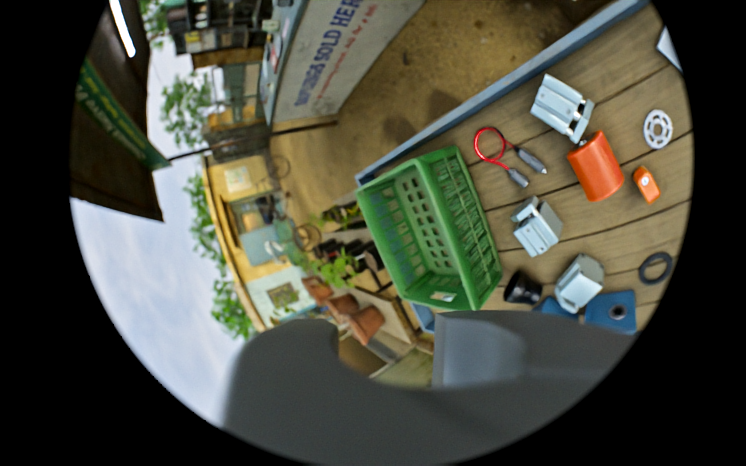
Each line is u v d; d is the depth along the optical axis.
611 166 0.190
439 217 0.395
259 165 6.727
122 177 0.728
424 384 1.364
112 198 0.556
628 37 0.139
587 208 0.276
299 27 1.058
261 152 6.916
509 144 0.396
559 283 0.291
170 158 1.319
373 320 0.812
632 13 0.110
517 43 0.862
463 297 0.441
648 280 0.128
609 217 0.233
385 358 1.981
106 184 0.517
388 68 1.679
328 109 2.331
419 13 1.283
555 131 0.317
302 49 1.261
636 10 0.100
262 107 4.564
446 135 0.538
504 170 0.428
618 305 0.160
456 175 0.462
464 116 0.443
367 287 3.139
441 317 0.072
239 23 2.178
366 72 1.913
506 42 0.909
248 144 6.192
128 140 0.728
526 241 0.336
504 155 0.421
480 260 0.415
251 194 6.238
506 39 0.902
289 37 1.068
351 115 2.277
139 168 1.046
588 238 0.273
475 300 0.364
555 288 0.307
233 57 2.746
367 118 2.061
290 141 4.516
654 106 0.132
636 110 0.166
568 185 0.317
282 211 8.086
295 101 1.860
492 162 0.443
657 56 0.101
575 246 0.298
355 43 1.438
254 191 6.333
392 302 0.772
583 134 0.269
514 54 0.897
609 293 0.207
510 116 0.391
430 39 1.292
